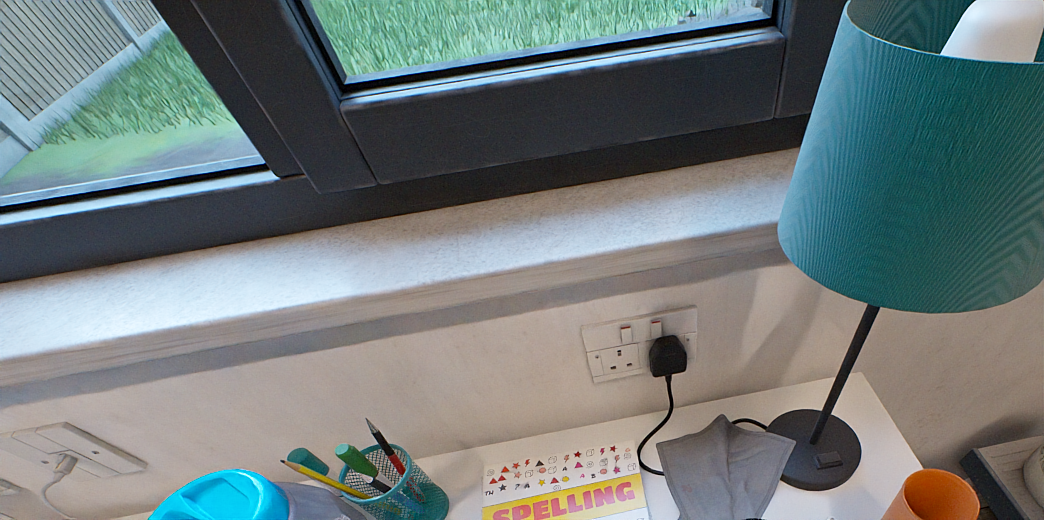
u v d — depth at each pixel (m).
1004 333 0.672
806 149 0.284
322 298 0.406
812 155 0.276
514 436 0.650
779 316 0.556
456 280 0.412
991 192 0.226
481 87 0.384
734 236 0.429
